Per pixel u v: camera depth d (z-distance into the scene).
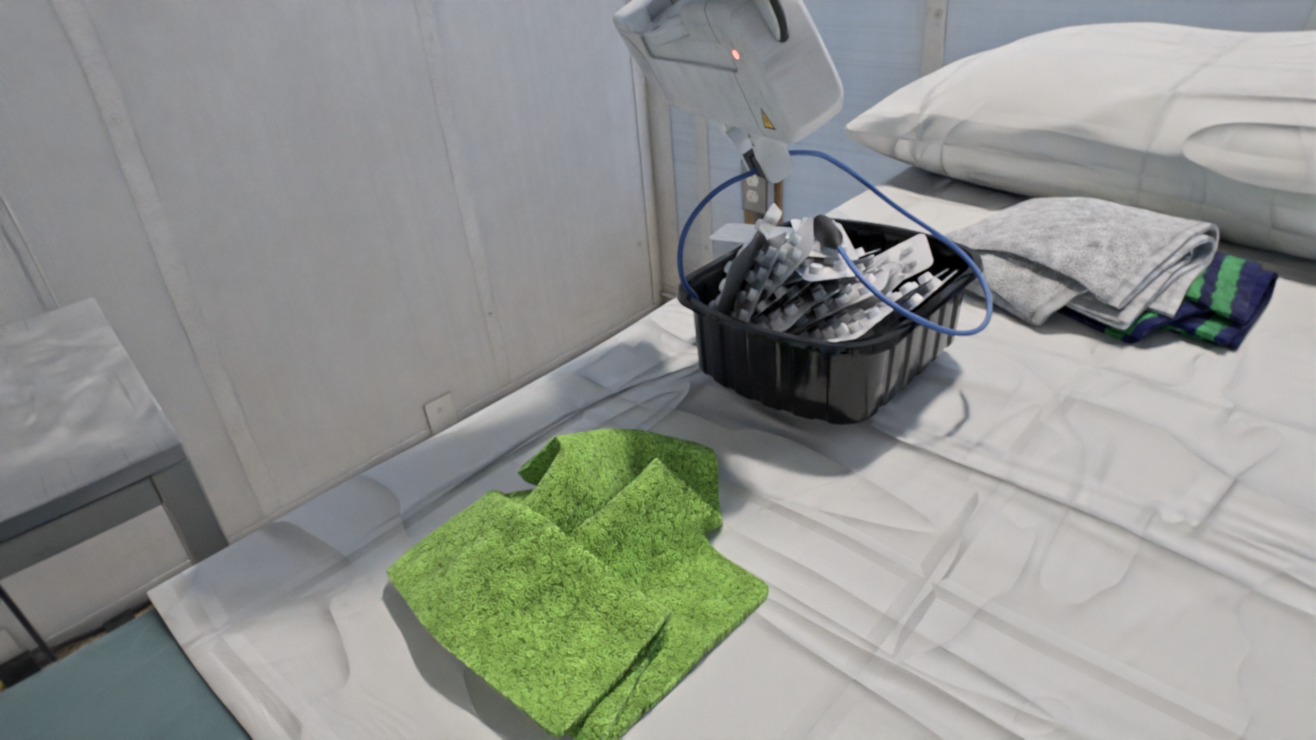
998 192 0.844
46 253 1.152
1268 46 0.759
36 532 0.494
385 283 1.606
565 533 0.380
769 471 0.462
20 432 0.566
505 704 0.340
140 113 1.191
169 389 1.352
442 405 1.797
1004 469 0.450
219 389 1.418
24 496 0.496
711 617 0.366
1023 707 0.319
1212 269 0.581
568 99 1.815
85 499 0.507
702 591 0.381
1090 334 0.573
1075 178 0.735
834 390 0.459
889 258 0.560
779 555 0.403
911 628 0.358
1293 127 0.612
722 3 0.359
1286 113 0.622
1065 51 0.811
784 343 0.448
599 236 2.017
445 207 1.655
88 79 1.125
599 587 0.354
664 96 0.531
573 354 2.069
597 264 2.042
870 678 0.337
